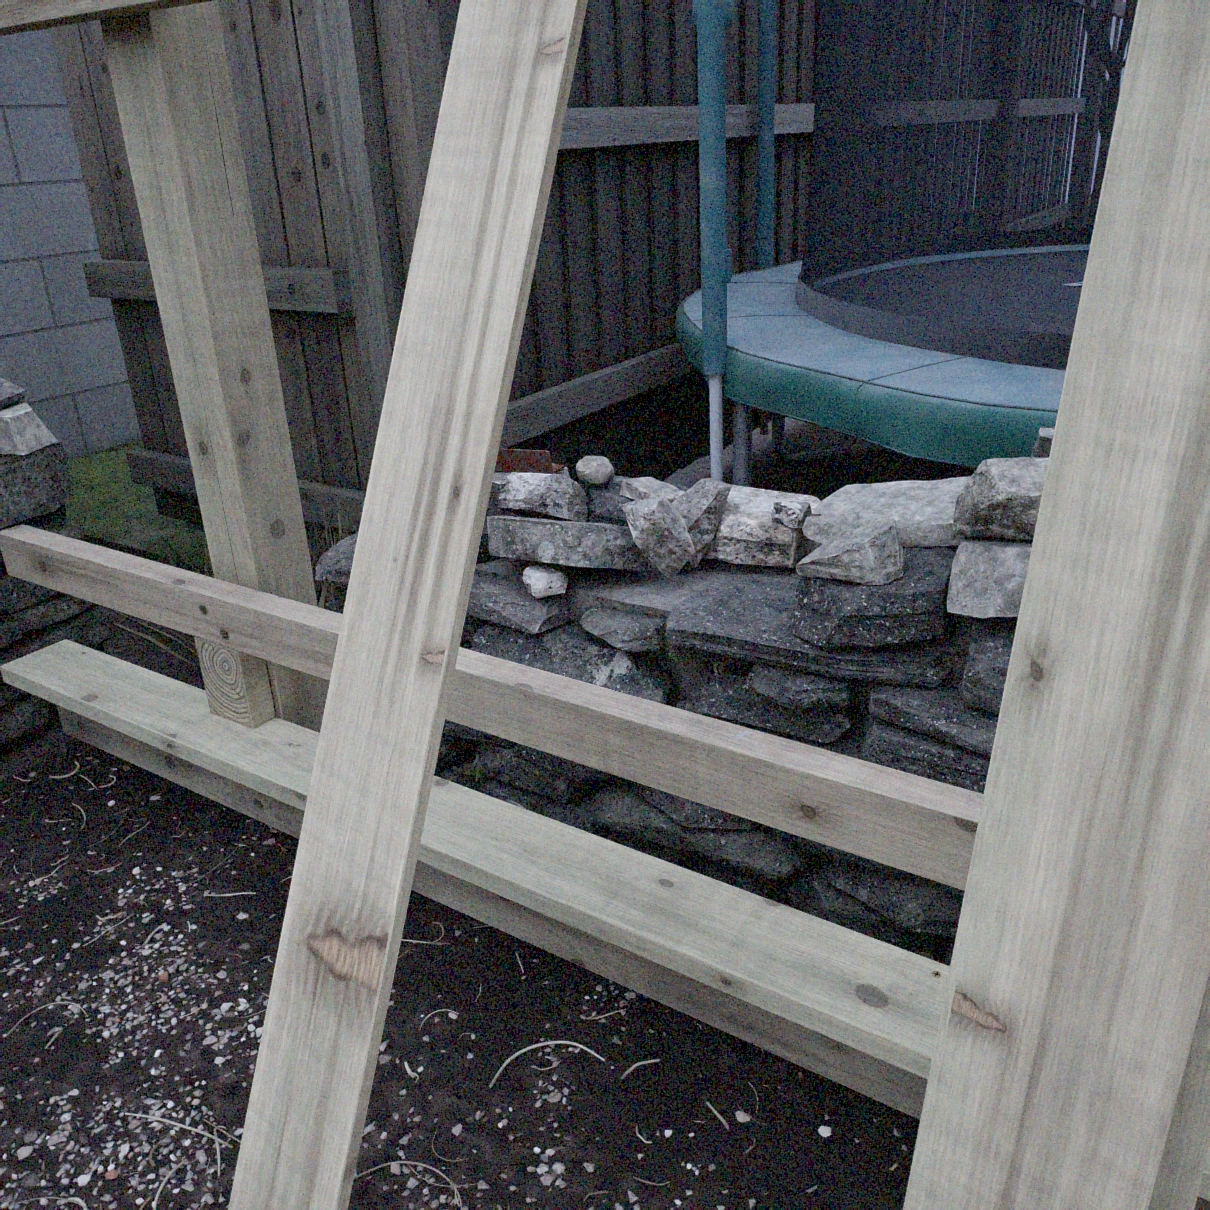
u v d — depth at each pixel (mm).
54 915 1512
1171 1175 608
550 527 1527
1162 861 555
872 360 1801
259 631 1473
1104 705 560
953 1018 633
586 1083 1201
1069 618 564
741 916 1158
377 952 844
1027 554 1131
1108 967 578
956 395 1581
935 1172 654
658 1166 1097
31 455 1899
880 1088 1127
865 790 1003
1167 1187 610
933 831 977
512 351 819
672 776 1135
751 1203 1058
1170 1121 572
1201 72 496
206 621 1540
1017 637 580
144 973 1396
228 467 1459
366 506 891
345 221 2060
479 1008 1311
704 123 1812
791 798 1055
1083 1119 597
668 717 1140
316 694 1653
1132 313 527
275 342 2388
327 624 1401
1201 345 512
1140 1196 586
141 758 1807
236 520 1492
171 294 1394
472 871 1267
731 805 1103
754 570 1577
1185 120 502
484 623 1648
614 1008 1300
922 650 1269
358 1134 854
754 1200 1062
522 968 1368
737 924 1147
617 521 1684
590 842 1291
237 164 1366
